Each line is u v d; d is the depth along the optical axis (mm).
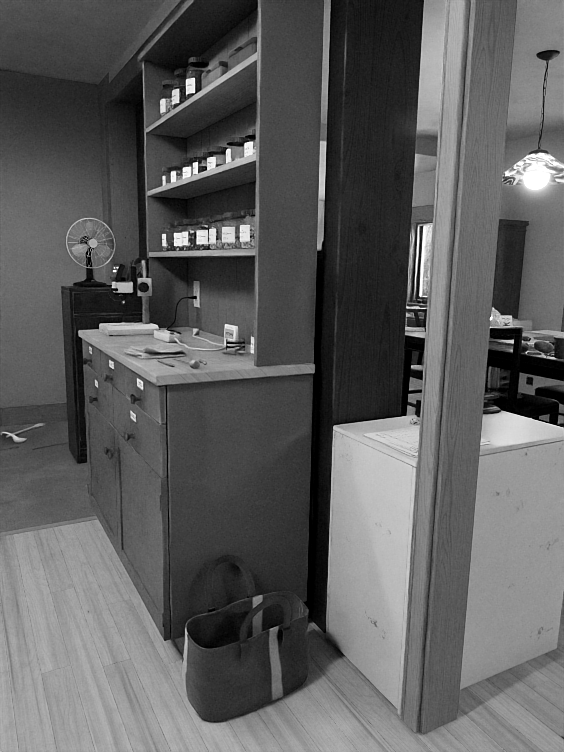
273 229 1688
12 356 4295
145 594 1907
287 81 1631
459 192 1301
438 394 1383
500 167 1337
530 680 1761
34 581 2251
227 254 1876
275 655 1631
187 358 1871
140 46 3293
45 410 4449
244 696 1587
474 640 1704
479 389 1426
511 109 4702
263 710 1622
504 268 5669
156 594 1811
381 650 1666
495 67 1281
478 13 1235
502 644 1770
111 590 2199
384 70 1702
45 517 2813
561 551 1831
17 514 2840
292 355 1788
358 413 1869
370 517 1668
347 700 1665
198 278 2630
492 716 1616
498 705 1657
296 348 1791
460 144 1289
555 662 1844
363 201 1744
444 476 1421
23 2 2924
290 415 1816
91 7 2967
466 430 1429
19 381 4346
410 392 4666
